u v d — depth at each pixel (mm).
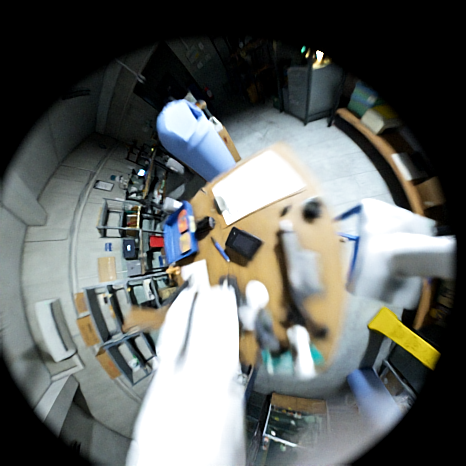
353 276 139
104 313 748
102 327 582
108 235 983
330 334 120
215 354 59
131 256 1287
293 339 199
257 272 266
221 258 335
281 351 227
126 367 588
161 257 1668
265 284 256
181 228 427
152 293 1419
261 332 178
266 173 185
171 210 929
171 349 60
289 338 209
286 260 213
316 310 166
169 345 63
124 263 1254
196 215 383
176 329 80
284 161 142
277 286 235
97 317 556
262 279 260
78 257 501
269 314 240
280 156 141
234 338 74
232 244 263
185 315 97
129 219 1217
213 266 362
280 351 230
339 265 124
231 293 143
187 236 385
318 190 119
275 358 207
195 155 425
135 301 1302
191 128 229
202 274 400
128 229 1121
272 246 231
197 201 369
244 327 314
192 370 297
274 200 198
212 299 123
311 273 151
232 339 73
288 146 400
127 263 1162
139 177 1423
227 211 289
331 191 350
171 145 292
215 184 300
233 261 309
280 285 230
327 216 125
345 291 113
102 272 859
